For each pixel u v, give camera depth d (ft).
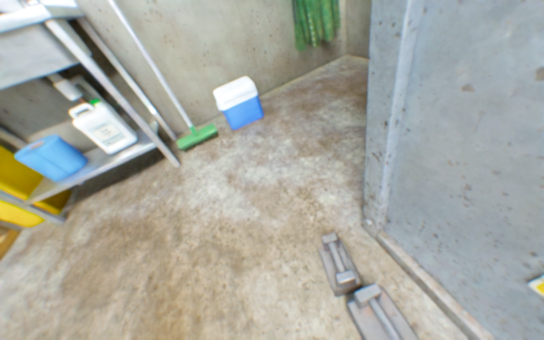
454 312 1.643
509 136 0.835
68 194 4.893
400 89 1.105
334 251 1.962
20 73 2.948
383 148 1.407
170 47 4.413
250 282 2.387
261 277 2.391
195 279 2.600
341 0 5.243
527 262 1.033
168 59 4.516
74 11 3.377
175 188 3.998
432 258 1.658
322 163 3.367
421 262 1.828
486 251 1.191
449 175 1.145
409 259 1.944
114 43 4.058
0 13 3.347
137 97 4.687
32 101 4.109
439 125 1.054
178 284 2.619
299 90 5.392
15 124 4.214
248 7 4.557
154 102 4.875
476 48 0.793
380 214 1.945
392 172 1.573
